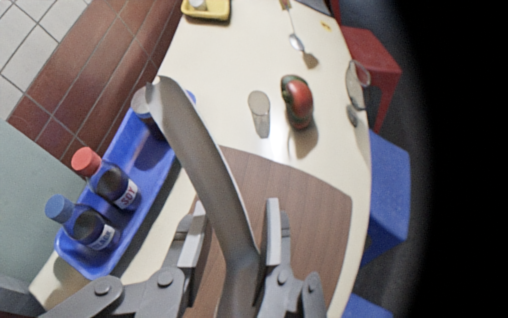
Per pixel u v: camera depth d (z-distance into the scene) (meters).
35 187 0.488
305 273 0.126
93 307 0.074
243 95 0.319
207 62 0.399
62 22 0.415
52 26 0.410
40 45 0.412
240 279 0.091
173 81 0.079
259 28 0.293
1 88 0.408
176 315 0.057
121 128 0.448
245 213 0.073
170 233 0.347
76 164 0.356
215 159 0.079
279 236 0.053
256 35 0.302
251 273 0.087
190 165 0.084
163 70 0.479
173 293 0.064
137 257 0.369
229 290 0.092
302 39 0.164
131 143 0.454
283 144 0.234
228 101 0.342
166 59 0.483
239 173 0.291
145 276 0.345
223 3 0.386
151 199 0.352
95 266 0.400
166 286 0.067
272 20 0.252
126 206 0.390
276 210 0.062
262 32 0.286
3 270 0.514
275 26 0.246
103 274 0.353
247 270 0.089
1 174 0.452
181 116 0.083
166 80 0.082
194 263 0.070
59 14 0.408
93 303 0.075
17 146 0.449
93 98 0.486
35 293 0.471
